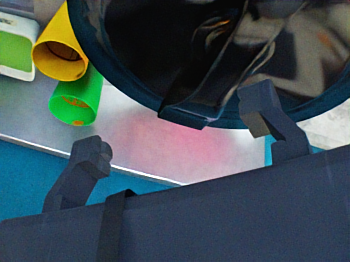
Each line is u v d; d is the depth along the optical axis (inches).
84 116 23.98
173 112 12.51
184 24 9.68
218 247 4.35
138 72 11.54
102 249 4.99
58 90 21.60
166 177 24.45
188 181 24.72
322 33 9.10
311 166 4.30
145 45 10.52
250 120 5.88
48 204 6.92
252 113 5.73
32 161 23.37
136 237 5.06
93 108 21.97
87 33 10.62
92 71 22.86
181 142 26.15
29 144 23.13
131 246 5.01
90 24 10.26
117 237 5.01
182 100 10.89
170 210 5.02
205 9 9.15
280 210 4.20
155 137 25.80
